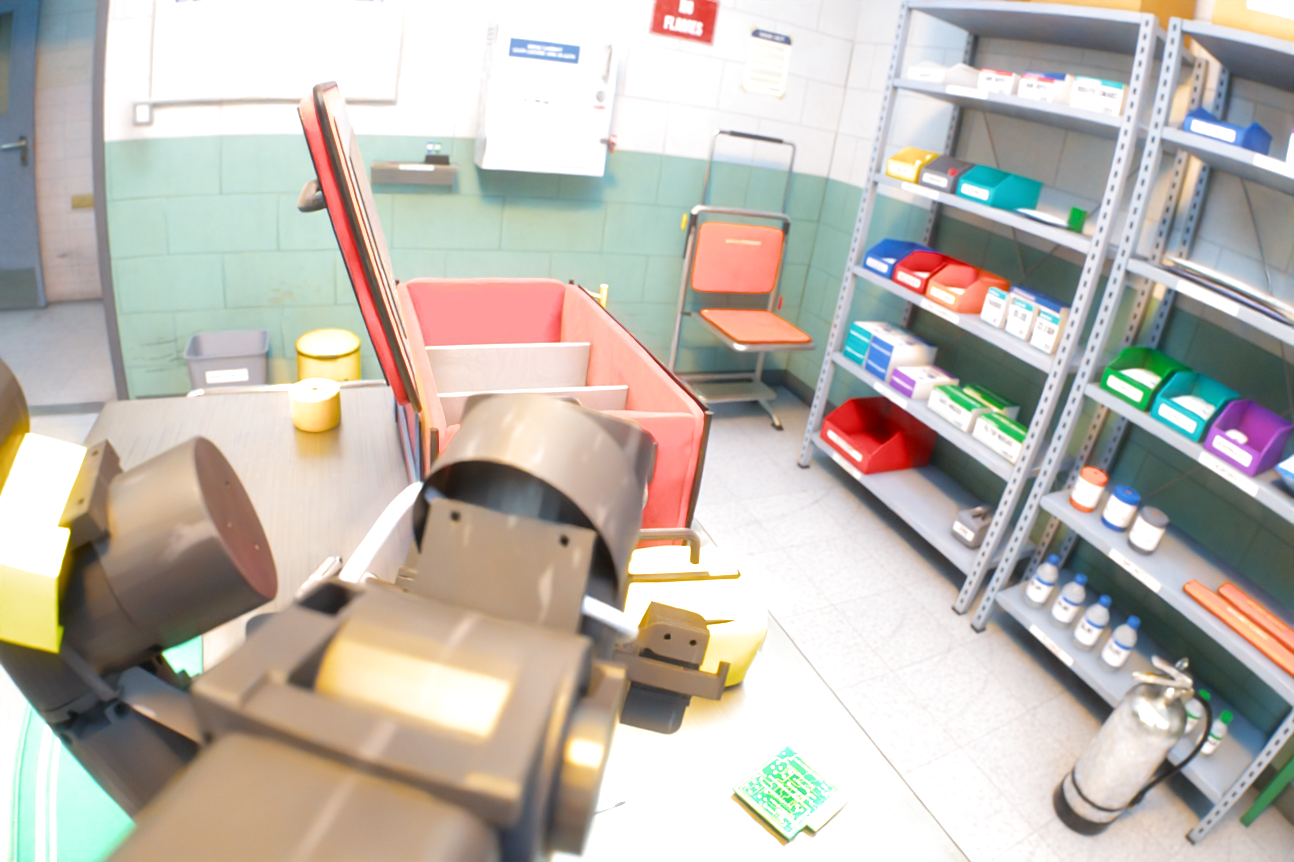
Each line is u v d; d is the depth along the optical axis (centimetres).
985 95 184.7
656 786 49.7
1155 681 121.6
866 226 243.2
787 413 334.8
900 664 185.5
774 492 264.9
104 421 81.1
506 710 11.0
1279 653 116.6
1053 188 208.5
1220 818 130.8
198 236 220.0
